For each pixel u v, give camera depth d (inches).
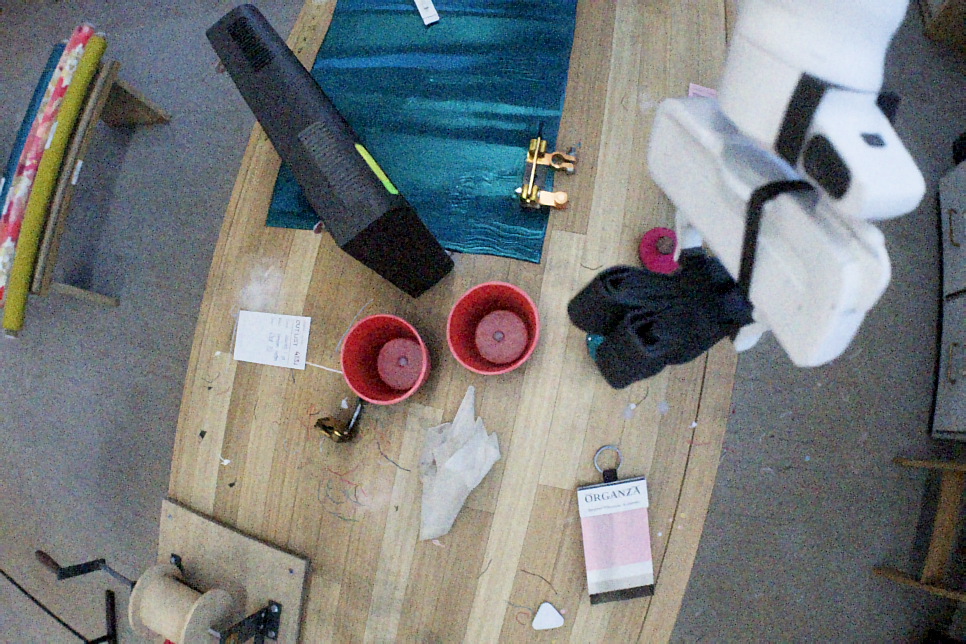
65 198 60.13
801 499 54.97
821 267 9.39
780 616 52.37
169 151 79.23
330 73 33.19
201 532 28.51
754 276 11.57
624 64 29.96
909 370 54.65
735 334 13.14
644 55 29.87
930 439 52.24
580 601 25.20
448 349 28.73
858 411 55.39
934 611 46.55
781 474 56.11
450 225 29.88
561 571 25.68
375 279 30.09
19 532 73.26
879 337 56.35
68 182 60.45
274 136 20.63
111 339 75.01
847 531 52.76
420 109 31.51
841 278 8.92
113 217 79.27
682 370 26.52
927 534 49.66
